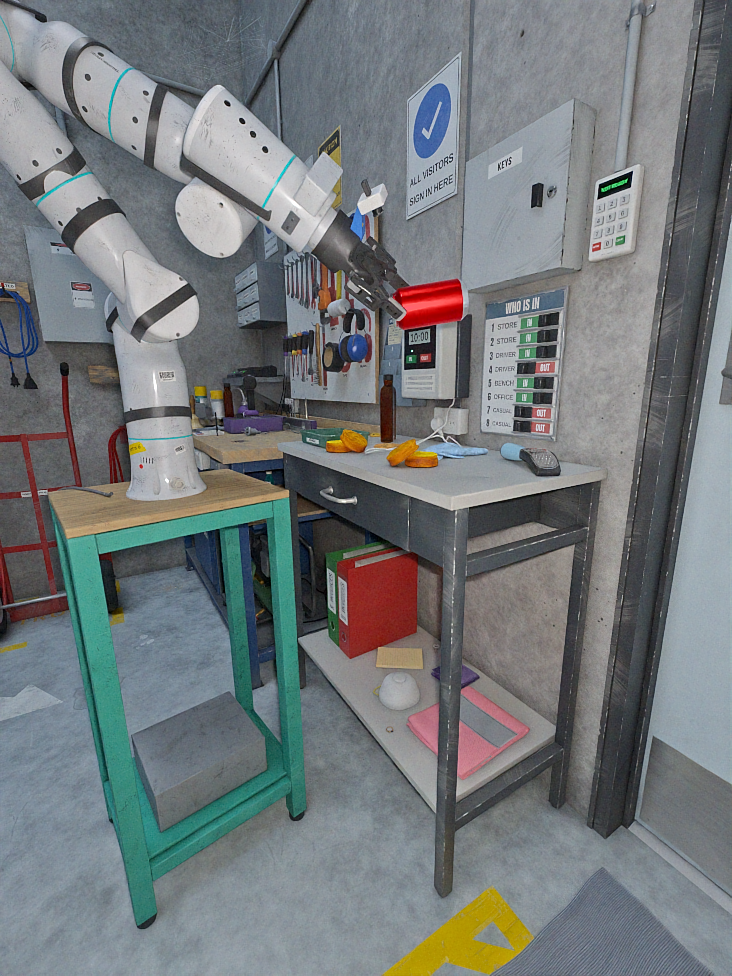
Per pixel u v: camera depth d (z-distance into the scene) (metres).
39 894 0.994
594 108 0.891
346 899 0.978
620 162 0.852
